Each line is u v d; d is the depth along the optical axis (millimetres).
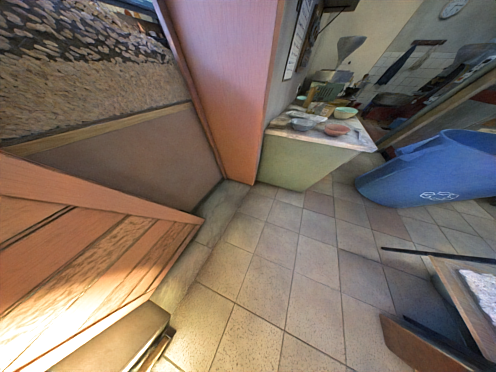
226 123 597
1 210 170
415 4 821
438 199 802
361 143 553
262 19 275
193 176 778
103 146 335
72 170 303
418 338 471
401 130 1568
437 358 417
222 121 595
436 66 2643
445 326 588
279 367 494
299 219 978
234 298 635
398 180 896
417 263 779
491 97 953
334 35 1045
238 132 623
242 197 1123
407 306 634
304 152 701
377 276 723
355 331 568
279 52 376
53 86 238
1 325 210
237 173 1090
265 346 529
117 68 300
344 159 645
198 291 650
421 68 2734
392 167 944
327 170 767
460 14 2106
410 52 2577
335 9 676
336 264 761
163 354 497
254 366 493
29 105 226
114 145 356
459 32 2242
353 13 927
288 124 706
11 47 193
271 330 562
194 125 600
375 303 638
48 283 246
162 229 511
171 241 613
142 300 561
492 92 961
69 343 324
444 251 837
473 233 939
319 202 1109
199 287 662
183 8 303
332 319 592
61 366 318
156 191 565
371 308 624
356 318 597
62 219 229
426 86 2374
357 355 520
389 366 503
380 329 574
